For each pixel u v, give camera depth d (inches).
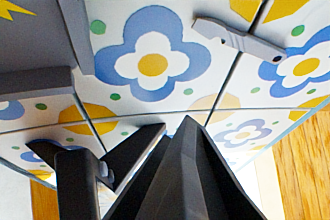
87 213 6.38
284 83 7.58
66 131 8.72
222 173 3.02
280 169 50.69
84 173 6.45
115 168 9.15
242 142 13.18
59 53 4.31
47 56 4.30
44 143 8.98
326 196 52.05
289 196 50.51
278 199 46.66
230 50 5.77
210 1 4.20
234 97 8.21
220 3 4.27
